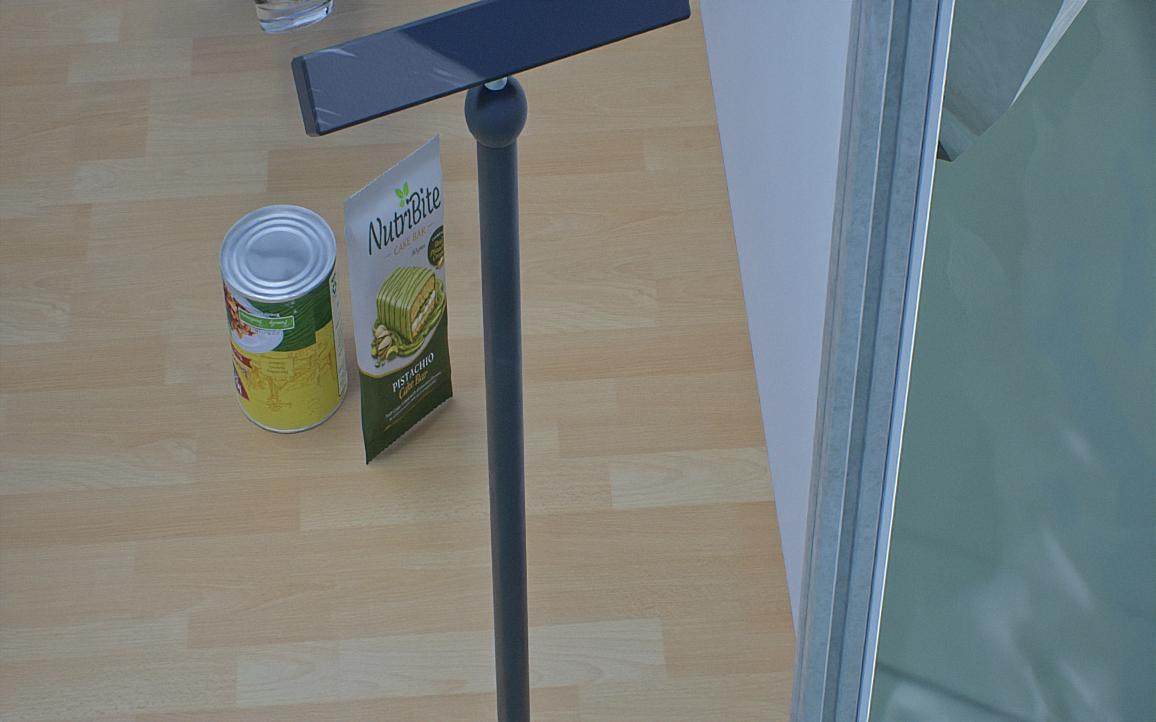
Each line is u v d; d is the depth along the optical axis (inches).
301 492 57.55
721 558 56.19
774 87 54.23
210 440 58.65
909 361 40.18
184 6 69.67
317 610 55.22
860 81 36.38
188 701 53.56
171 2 69.79
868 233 38.29
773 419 56.94
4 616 55.13
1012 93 94.20
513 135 37.91
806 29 48.97
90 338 60.93
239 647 54.53
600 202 64.16
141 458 58.27
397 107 36.30
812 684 45.43
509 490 43.20
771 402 57.18
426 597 55.46
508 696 46.92
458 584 55.70
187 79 67.53
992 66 93.79
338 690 53.74
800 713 46.20
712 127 66.12
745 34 59.14
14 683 53.89
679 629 54.83
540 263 62.65
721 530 56.74
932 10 35.58
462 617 55.08
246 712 53.36
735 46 61.32
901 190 37.77
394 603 55.35
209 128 66.17
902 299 39.27
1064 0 85.86
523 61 36.90
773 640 54.62
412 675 54.01
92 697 53.63
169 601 55.40
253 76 67.61
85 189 64.57
